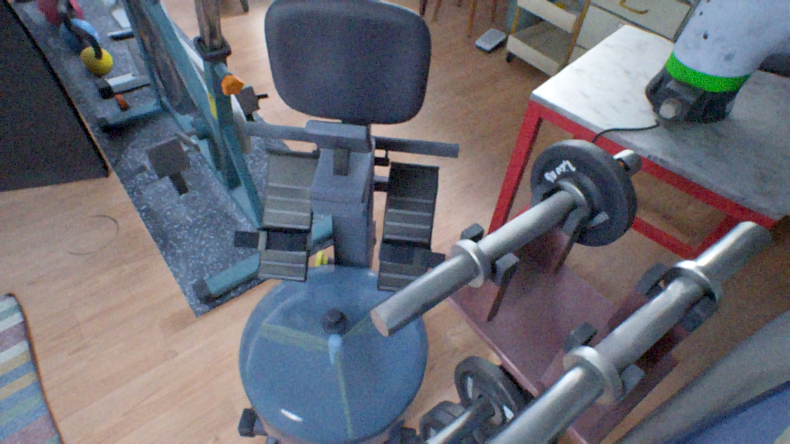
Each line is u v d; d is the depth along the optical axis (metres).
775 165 0.892
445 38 2.550
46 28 2.372
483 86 2.275
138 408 1.247
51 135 1.591
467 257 0.464
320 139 0.856
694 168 0.879
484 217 1.731
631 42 1.169
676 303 0.444
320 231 1.572
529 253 0.598
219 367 1.324
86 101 2.036
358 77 0.874
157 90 1.813
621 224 0.511
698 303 0.447
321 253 1.403
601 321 0.547
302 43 0.843
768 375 0.356
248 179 1.448
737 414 0.674
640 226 1.468
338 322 1.067
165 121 1.978
